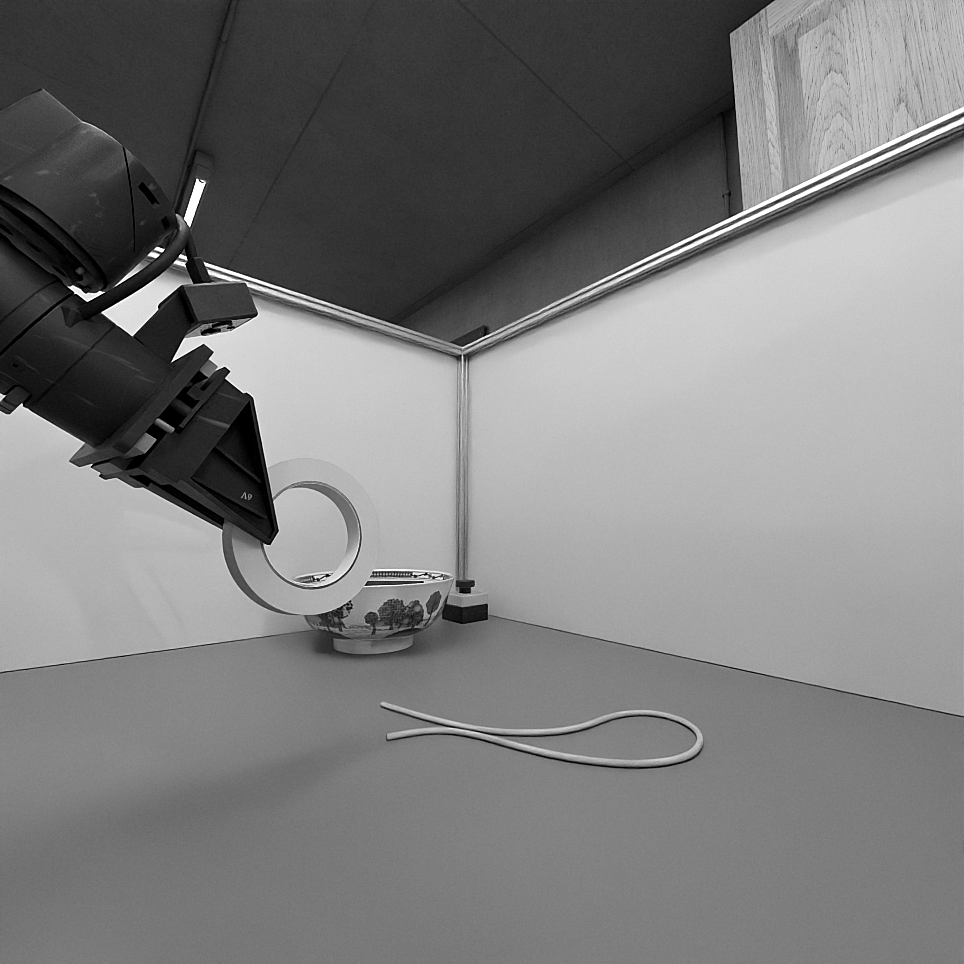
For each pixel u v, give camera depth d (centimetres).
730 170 149.9
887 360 50.6
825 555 53.8
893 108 73.3
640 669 60.1
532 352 93.7
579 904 22.2
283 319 83.7
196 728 41.7
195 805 30.1
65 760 35.6
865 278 52.6
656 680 55.7
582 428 82.5
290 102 149.1
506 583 94.6
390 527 94.9
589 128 159.0
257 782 32.9
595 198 191.8
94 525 64.0
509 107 151.1
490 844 26.6
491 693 51.3
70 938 20.0
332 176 181.2
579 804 30.5
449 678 56.4
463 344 250.7
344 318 90.0
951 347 46.7
